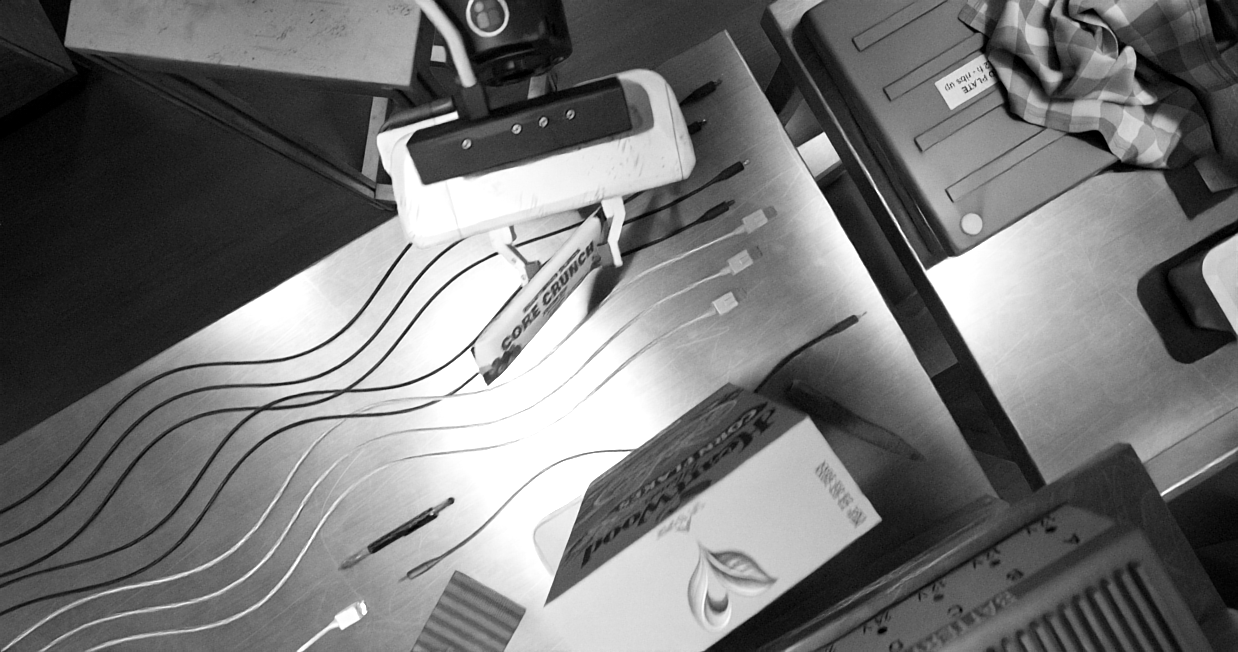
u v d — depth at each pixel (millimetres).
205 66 685
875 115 627
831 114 675
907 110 626
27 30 1399
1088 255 668
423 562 659
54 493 663
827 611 617
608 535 397
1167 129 641
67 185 1541
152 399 666
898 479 661
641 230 670
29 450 664
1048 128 623
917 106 627
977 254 669
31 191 1541
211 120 903
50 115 1547
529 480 658
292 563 660
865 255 1297
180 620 658
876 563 648
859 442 662
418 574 650
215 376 666
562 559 419
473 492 662
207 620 658
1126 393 663
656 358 666
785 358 666
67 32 675
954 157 625
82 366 1526
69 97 1548
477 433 664
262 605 658
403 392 665
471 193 407
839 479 343
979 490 660
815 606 635
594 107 339
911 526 659
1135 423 662
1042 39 617
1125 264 668
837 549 342
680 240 670
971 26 626
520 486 662
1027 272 668
